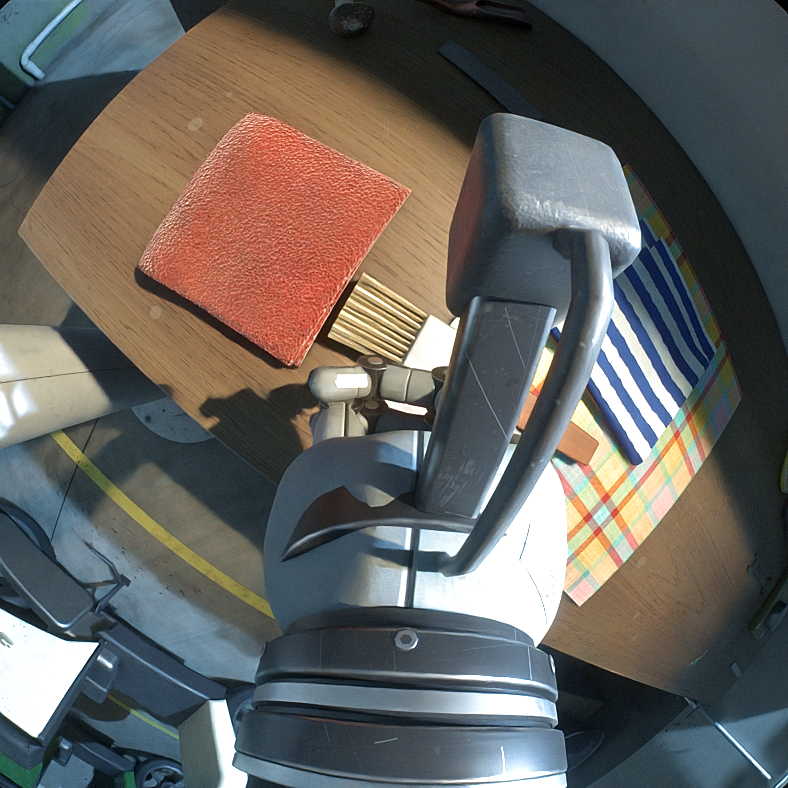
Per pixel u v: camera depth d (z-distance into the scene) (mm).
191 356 213
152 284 202
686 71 159
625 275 235
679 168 238
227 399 220
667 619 320
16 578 602
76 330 421
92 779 810
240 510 1036
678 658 351
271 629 1110
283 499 82
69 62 653
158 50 742
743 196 218
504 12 191
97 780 830
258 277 200
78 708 1071
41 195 172
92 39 649
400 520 58
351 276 212
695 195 244
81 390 399
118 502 977
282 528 75
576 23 193
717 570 325
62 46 599
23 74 539
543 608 57
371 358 131
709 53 124
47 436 907
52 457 919
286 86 192
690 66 151
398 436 79
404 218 218
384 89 201
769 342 285
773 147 145
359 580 53
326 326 222
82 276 192
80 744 788
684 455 274
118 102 170
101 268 194
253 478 1028
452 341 216
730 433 288
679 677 369
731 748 467
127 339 205
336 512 64
